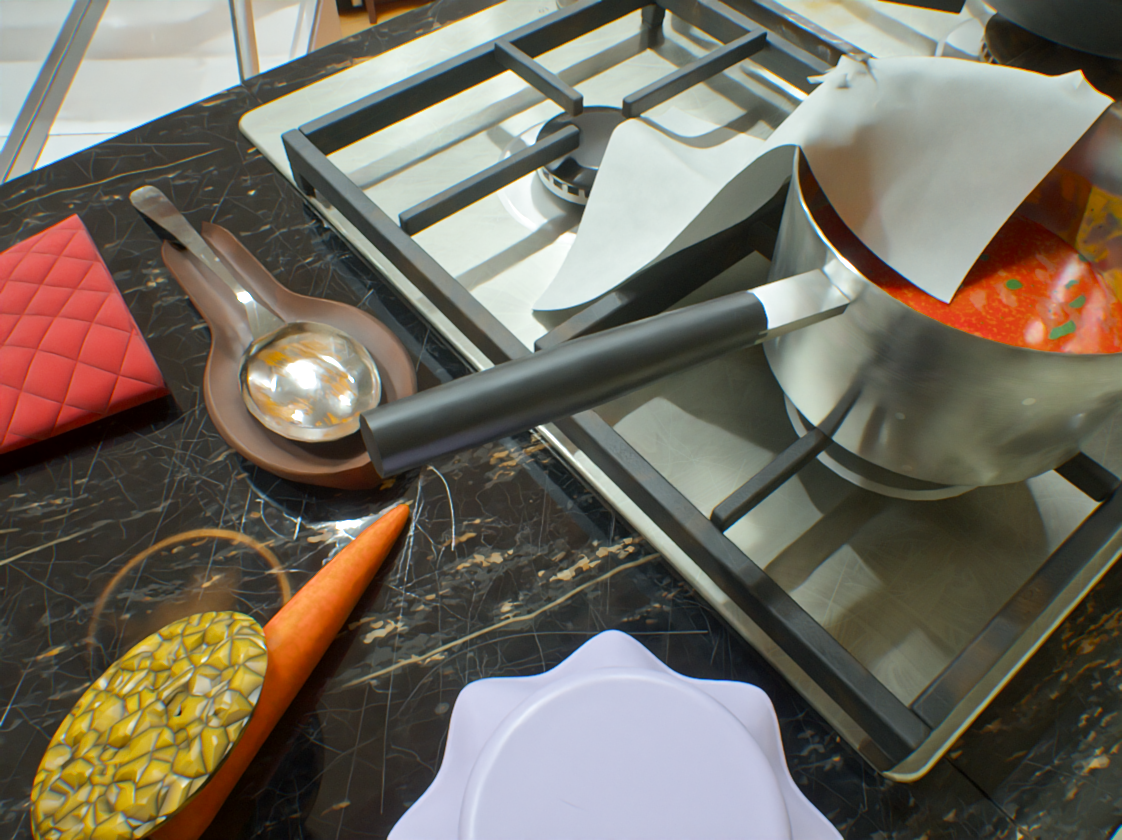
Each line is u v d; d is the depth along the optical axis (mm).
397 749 339
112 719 319
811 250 318
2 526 394
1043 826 325
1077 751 341
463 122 558
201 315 469
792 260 337
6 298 441
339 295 478
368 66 593
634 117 510
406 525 396
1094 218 380
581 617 372
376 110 510
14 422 406
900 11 639
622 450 368
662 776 214
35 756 336
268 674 330
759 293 303
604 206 479
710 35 584
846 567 379
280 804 327
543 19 559
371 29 630
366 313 443
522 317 462
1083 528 349
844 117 353
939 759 339
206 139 556
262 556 387
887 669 353
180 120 567
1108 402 308
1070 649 365
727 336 285
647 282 417
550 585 380
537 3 641
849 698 315
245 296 438
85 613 370
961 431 319
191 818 303
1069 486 404
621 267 450
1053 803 330
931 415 318
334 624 354
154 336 460
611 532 395
